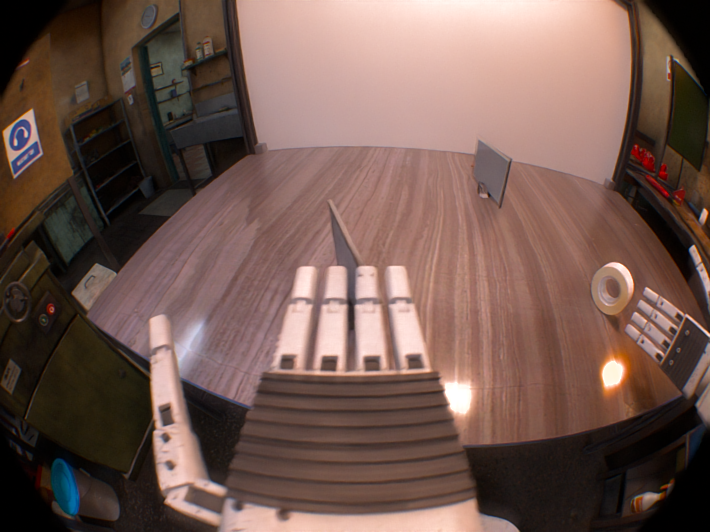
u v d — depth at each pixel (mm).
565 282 359
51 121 414
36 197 461
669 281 301
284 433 71
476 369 277
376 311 147
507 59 548
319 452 66
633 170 677
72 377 406
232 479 52
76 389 411
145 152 2487
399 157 786
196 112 2003
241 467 57
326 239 484
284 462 62
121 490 461
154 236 560
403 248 451
